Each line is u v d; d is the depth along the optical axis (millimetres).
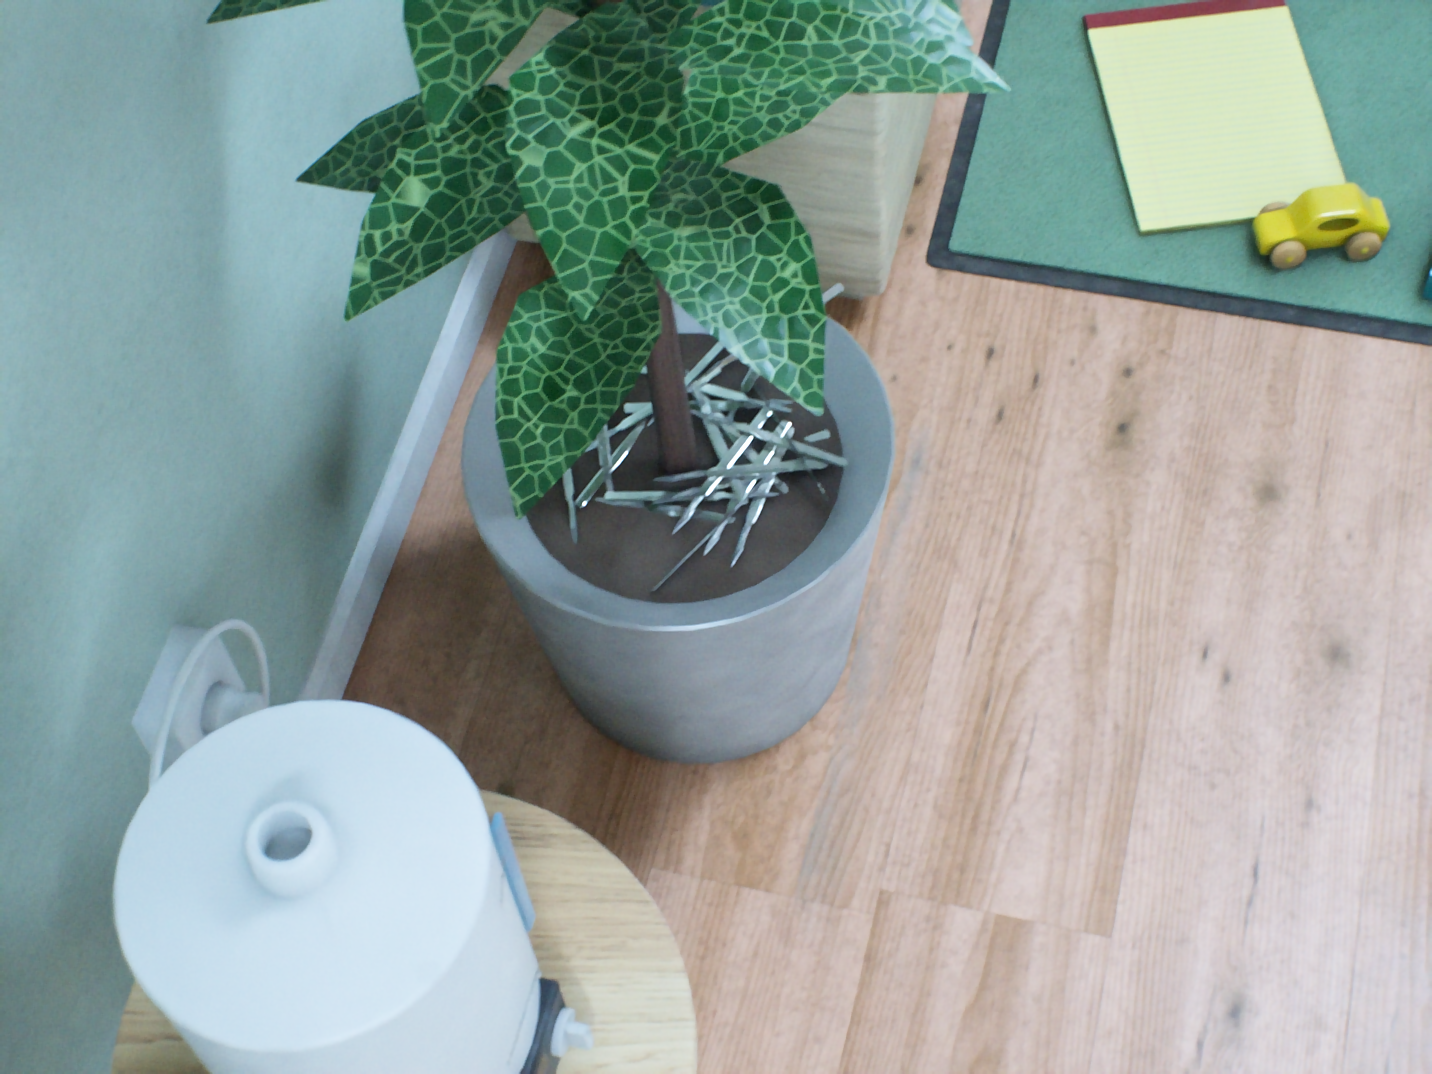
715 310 1333
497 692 1953
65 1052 1559
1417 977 1764
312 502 1837
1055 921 1807
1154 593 1966
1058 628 1953
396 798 1120
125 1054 1354
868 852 1850
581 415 1404
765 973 1799
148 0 1401
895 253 2190
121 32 1374
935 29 1177
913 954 1800
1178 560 1983
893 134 1976
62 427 1391
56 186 1330
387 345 1946
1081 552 1993
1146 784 1868
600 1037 1342
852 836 1859
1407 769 1860
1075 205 2199
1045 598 1970
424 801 1120
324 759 1134
